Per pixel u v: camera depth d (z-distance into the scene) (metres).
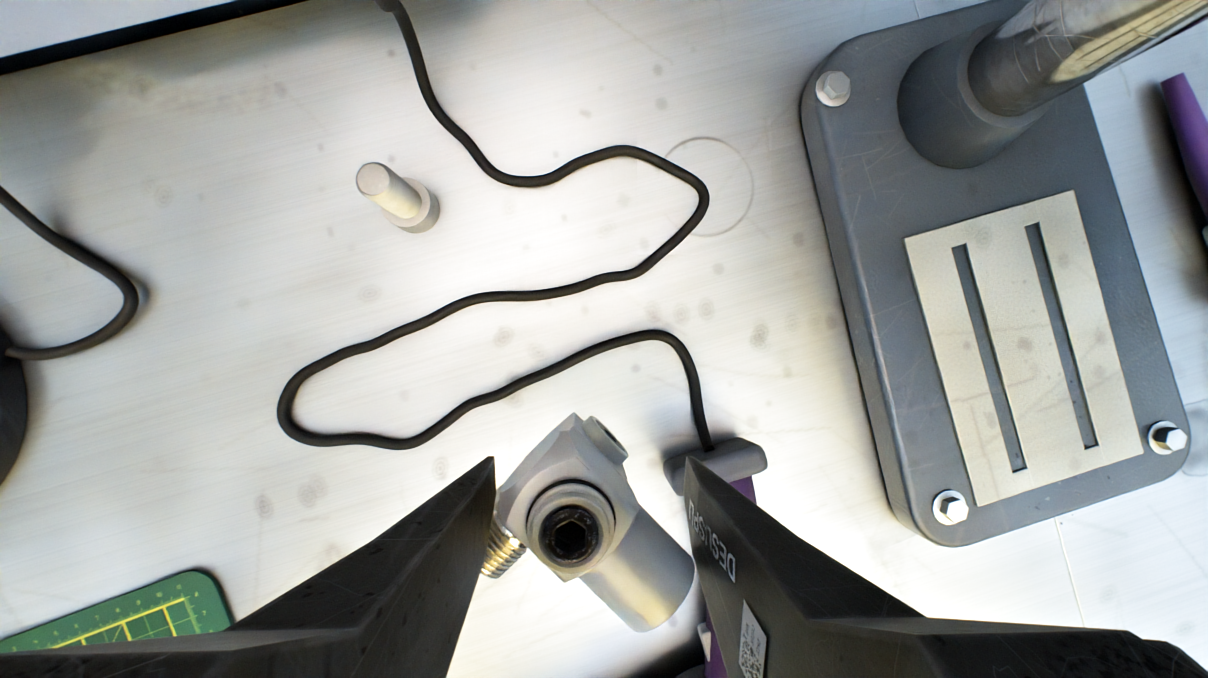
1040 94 0.259
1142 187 0.364
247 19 0.325
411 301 0.333
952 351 0.322
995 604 0.360
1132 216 0.364
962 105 0.284
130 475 0.323
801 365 0.349
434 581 0.086
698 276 0.344
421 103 0.332
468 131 0.334
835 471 0.352
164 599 0.321
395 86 0.331
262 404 0.327
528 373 0.338
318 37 0.328
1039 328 0.326
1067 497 0.331
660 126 0.342
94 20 0.249
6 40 0.246
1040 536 0.361
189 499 0.325
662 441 0.344
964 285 0.325
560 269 0.339
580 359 0.333
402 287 0.332
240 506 0.327
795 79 0.348
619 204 0.341
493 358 0.336
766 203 0.347
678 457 0.327
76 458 0.320
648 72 0.341
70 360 0.320
